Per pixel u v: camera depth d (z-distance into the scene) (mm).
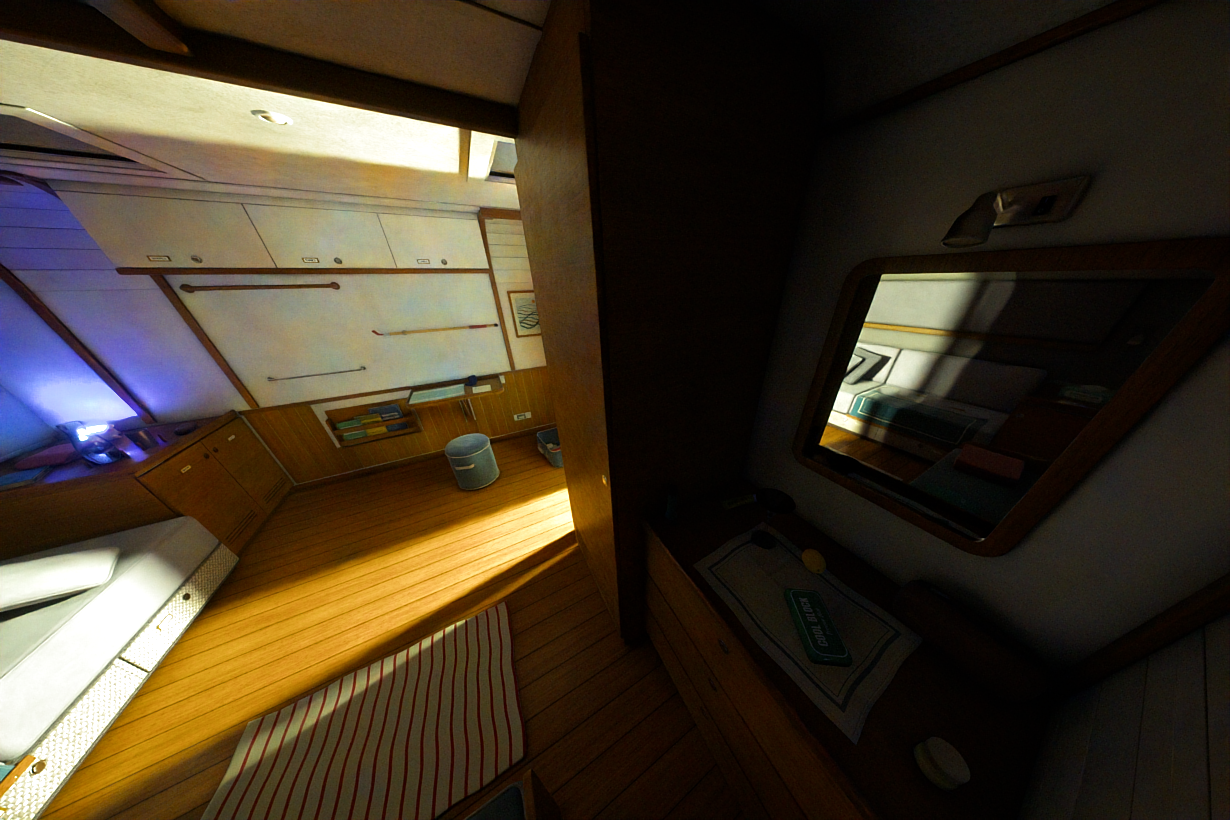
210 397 1946
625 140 499
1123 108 390
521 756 1032
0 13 463
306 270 1738
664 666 1275
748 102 577
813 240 760
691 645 905
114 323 1648
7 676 916
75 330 1596
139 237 1426
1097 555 496
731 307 786
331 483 2484
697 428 934
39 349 1567
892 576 795
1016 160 470
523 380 2953
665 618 1055
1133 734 386
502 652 1326
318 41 574
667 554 864
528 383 2991
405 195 1588
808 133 677
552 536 1932
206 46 556
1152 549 450
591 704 1164
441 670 1268
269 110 797
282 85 613
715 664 790
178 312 1729
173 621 1354
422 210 1881
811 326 819
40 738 946
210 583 1547
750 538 932
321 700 1183
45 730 955
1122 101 389
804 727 519
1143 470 441
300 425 2234
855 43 570
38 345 1561
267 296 1885
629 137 500
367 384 2336
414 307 2281
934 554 698
